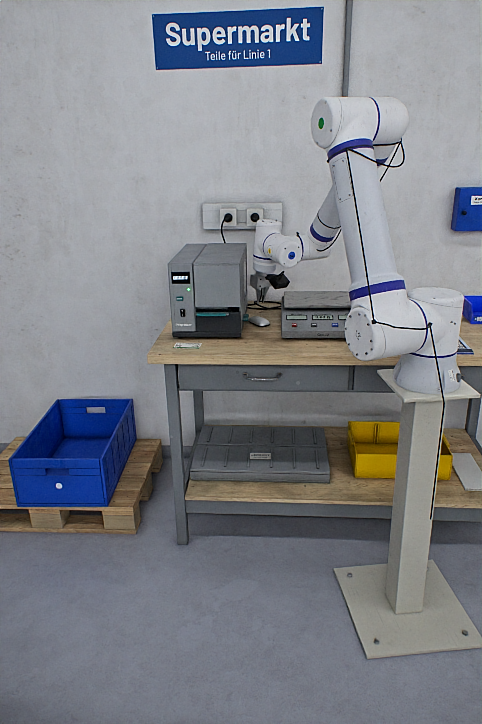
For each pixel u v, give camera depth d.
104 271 2.733
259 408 2.941
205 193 2.562
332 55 2.325
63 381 2.970
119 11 2.327
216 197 2.565
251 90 2.394
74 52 2.394
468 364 1.953
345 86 2.339
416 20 2.260
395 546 1.968
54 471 2.692
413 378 1.668
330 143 1.588
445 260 2.591
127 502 2.463
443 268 2.605
